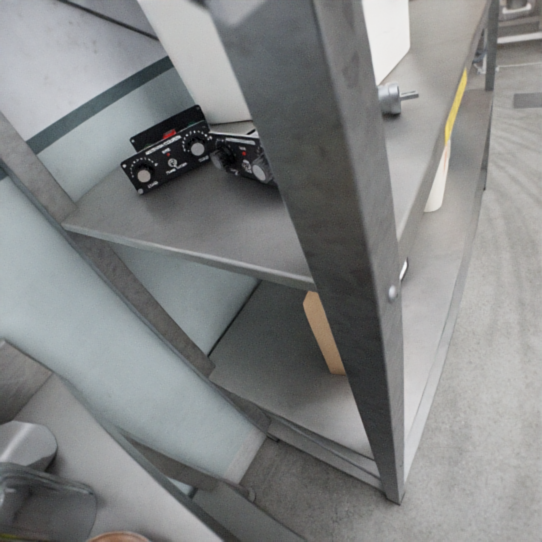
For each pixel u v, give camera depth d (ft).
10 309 1.298
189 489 2.503
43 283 1.403
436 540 2.248
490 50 3.425
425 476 2.602
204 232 0.802
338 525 2.569
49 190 1.225
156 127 1.259
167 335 1.884
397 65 1.245
